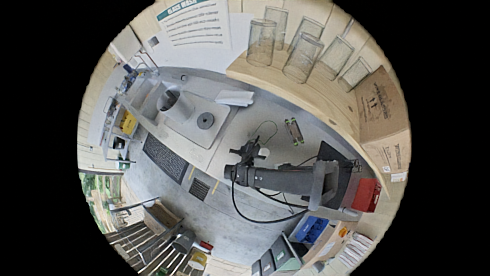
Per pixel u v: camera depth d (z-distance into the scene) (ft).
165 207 4.066
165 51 1.403
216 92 2.188
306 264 1.276
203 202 4.499
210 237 4.102
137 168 4.741
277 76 0.669
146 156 4.893
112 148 3.128
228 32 0.872
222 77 2.012
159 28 0.585
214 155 1.949
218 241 4.057
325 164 0.480
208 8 0.416
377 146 0.369
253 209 4.440
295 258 2.091
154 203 3.910
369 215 1.027
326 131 1.956
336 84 0.683
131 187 4.455
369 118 0.451
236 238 4.115
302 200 1.770
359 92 0.587
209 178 4.714
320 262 1.084
